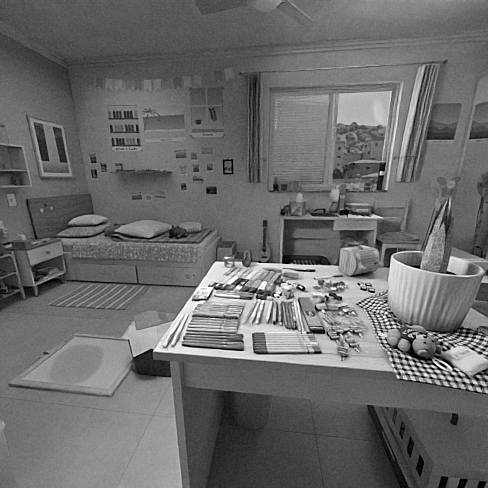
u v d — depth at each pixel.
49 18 2.319
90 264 2.804
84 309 2.274
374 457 1.054
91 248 2.755
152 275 2.740
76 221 3.061
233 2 1.716
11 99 2.526
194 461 0.788
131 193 3.530
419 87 2.615
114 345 1.768
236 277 1.014
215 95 3.058
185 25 2.432
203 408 0.880
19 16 2.290
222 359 0.582
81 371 1.530
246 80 2.973
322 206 3.247
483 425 0.877
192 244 2.657
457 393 0.578
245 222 3.434
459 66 2.681
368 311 0.768
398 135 2.924
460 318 0.645
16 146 2.429
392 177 3.051
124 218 3.648
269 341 0.623
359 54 2.765
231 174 3.286
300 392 0.634
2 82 2.439
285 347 0.600
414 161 2.912
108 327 1.995
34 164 2.785
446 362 0.555
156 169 3.395
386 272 1.091
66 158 3.199
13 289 2.381
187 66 3.013
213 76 3.006
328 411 1.264
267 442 1.117
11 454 1.074
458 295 0.610
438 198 2.759
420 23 2.422
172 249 2.640
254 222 3.418
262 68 2.919
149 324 1.509
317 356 0.580
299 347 0.600
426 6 2.182
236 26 2.452
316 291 0.910
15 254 2.381
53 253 2.640
